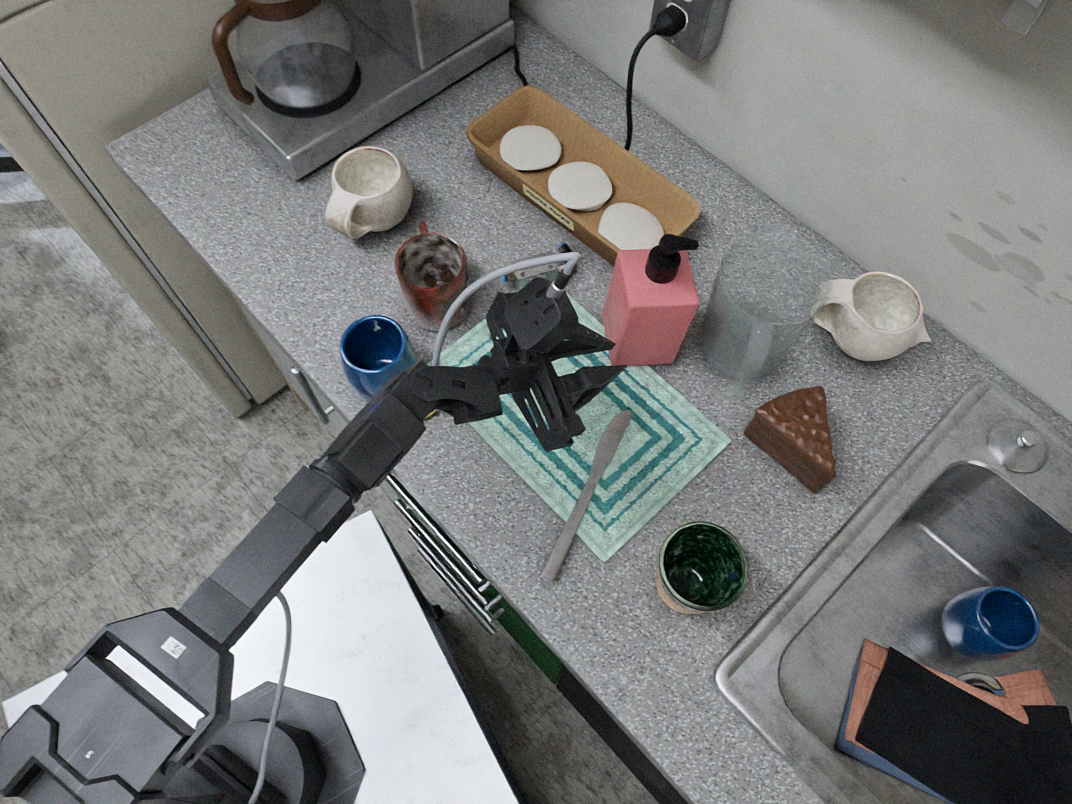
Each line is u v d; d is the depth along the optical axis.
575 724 1.567
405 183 0.926
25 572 1.681
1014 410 0.888
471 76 1.115
